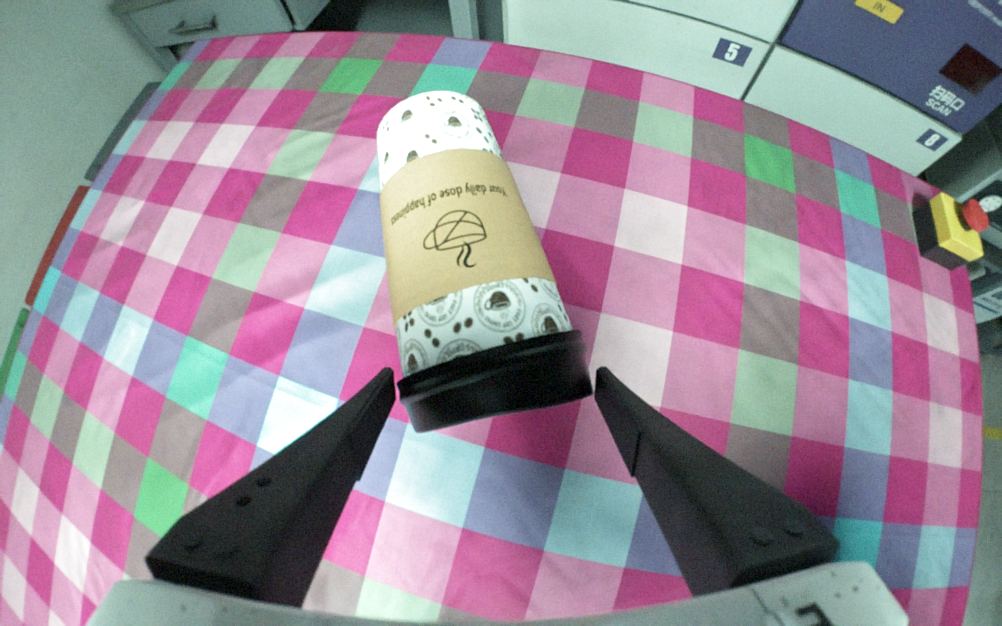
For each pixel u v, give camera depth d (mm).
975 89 441
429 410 139
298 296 336
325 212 363
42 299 334
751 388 312
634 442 115
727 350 322
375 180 375
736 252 352
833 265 350
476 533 277
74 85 567
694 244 354
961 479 275
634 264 347
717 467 90
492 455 296
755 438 299
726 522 70
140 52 717
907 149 644
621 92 415
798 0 495
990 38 350
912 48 452
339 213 363
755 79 667
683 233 357
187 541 54
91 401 297
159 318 328
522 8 658
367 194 369
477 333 138
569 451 297
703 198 370
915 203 382
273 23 661
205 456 288
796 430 300
